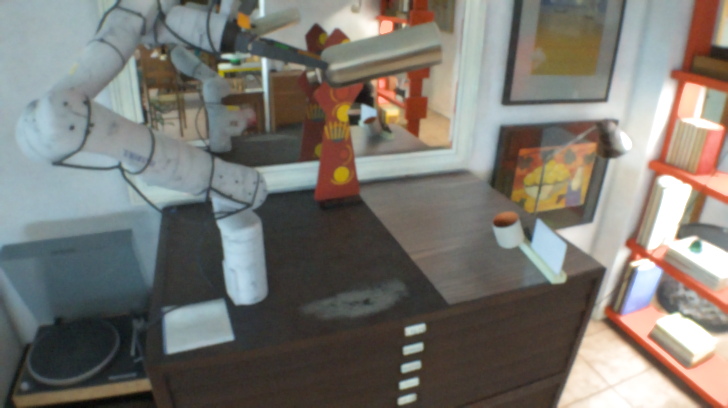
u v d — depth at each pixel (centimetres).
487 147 187.7
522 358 125.2
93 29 123.0
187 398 92.6
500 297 109.5
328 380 104.6
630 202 212.0
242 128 149.1
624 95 201.9
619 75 195.8
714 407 179.0
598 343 224.9
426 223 143.5
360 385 107.4
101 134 59.9
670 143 195.8
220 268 118.0
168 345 90.0
